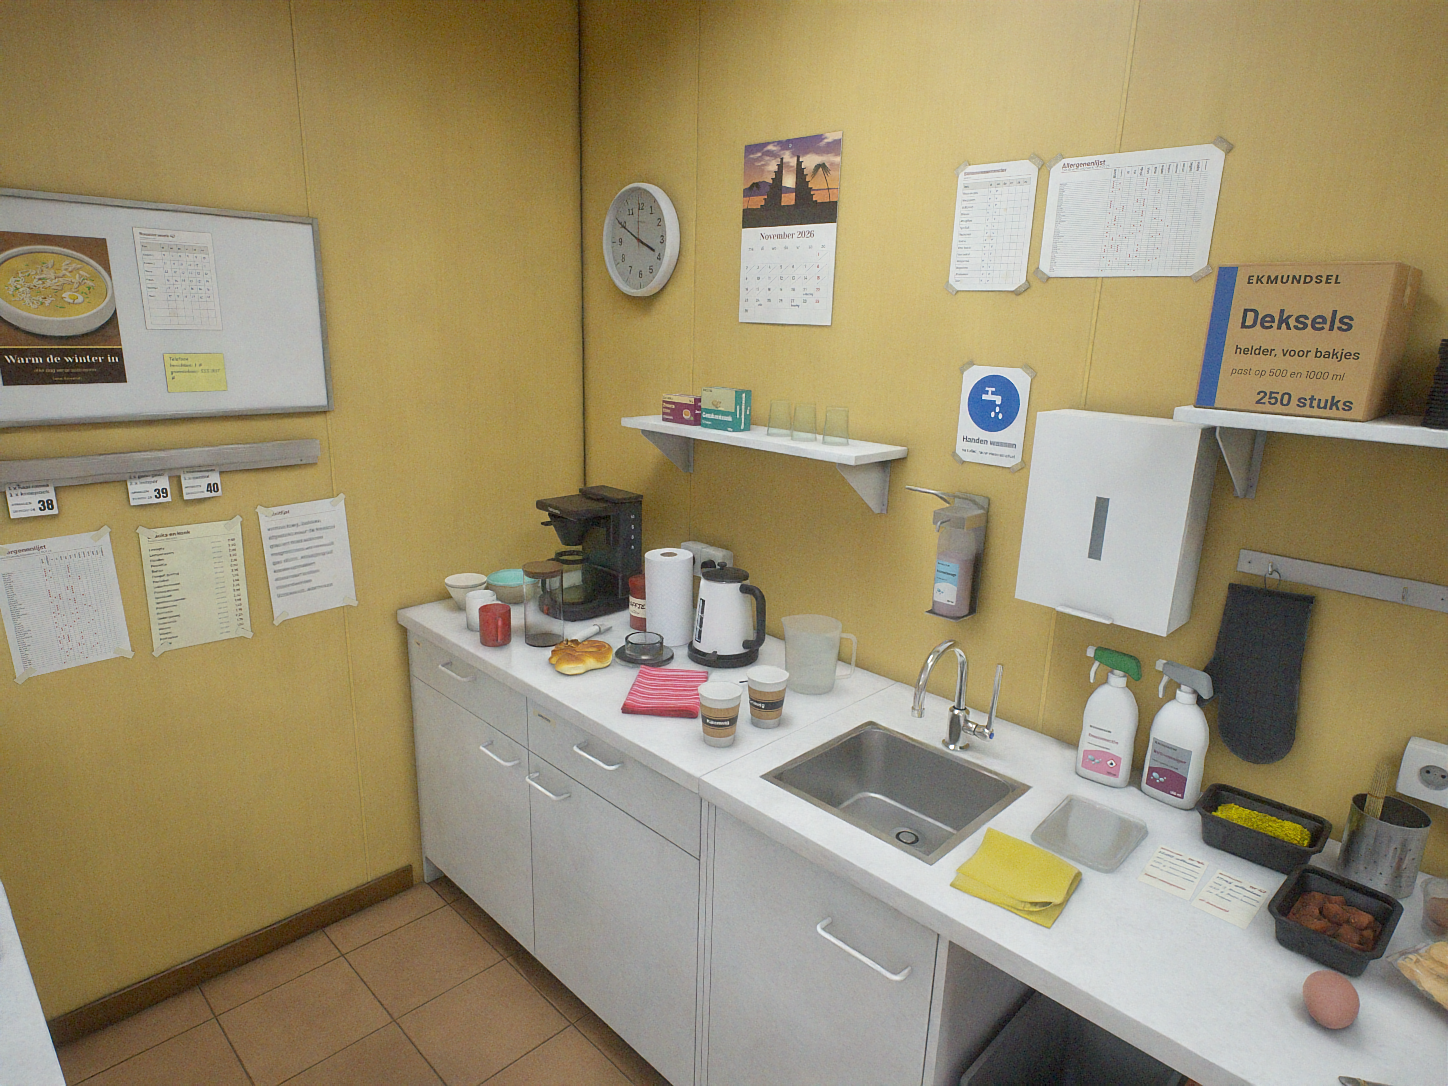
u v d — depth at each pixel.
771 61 2.044
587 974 2.082
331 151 2.097
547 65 2.451
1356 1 1.283
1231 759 1.578
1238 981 1.152
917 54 1.783
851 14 1.875
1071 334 1.656
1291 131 1.364
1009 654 1.859
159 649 2.048
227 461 2.042
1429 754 1.333
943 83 1.754
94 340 1.831
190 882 2.209
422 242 2.300
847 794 1.818
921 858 1.392
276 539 2.187
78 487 1.876
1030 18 1.614
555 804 2.057
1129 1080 1.660
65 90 1.729
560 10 2.445
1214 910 1.292
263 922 2.368
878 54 1.845
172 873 2.174
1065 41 1.578
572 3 2.467
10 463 1.759
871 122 1.883
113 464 1.883
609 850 1.923
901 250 1.883
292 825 2.370
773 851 1.544
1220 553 1.535
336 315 2.182
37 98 1.702
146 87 1.820
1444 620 1.329
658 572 2.199
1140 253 1.544
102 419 1.866
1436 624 1.337
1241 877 1.373
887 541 2.034
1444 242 1.258
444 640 2.273
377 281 2.237
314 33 2.020
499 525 2.644
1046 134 1.628
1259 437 1.460
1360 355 1.167
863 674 2.112
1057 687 1.793
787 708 1.915
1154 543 1.490
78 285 1.794
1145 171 1.517
